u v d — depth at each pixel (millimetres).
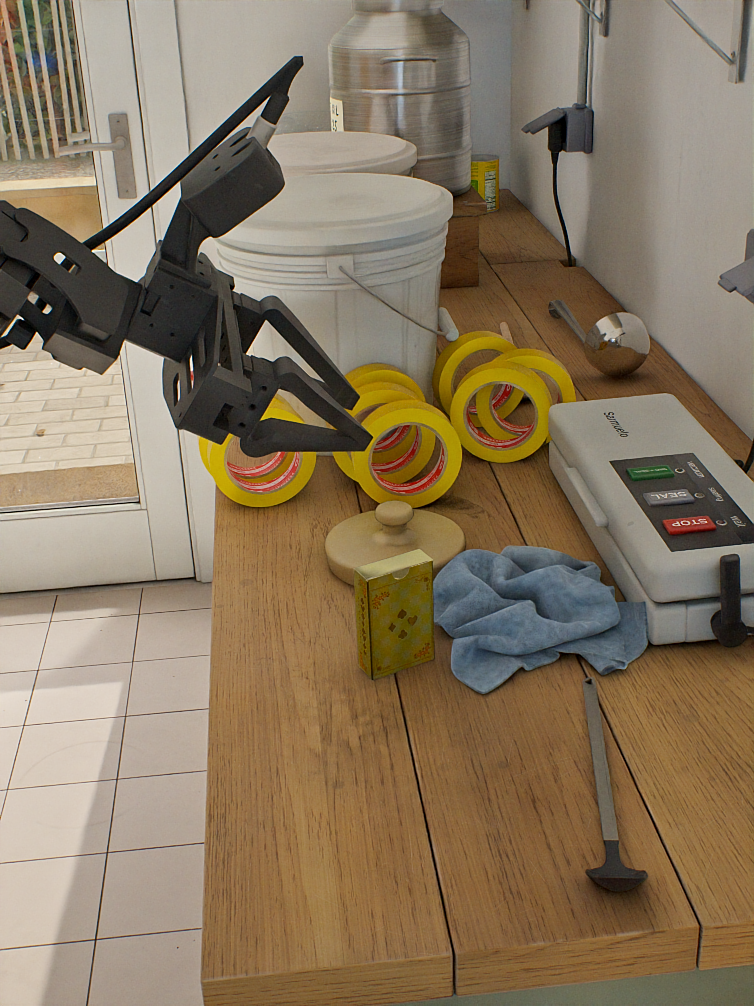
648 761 905
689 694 977
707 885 790
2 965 1941
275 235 1293
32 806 2284
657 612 1018
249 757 927
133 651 2749
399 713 970
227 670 1033
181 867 2124
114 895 2070
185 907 2039
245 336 717
